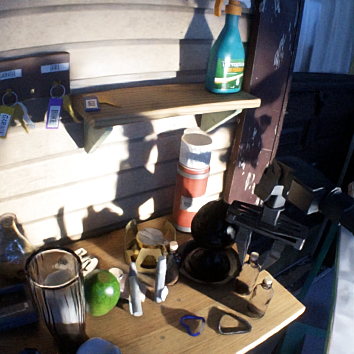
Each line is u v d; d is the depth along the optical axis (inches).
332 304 27.03
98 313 21.25
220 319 23.78
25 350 18.28
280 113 35.38
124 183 30.05
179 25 25.11
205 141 28.41
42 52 20.59
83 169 26.91
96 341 18.26
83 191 28.03
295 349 47.76
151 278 26.96
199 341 22.08
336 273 30.18
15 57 19.65
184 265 28.36
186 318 23.79
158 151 30.38
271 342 26.57
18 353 17.96
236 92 27.05
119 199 30.80
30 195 25.40
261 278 27.86
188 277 26.78
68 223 28.68
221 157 35.51
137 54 24.59
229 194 37.27
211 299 25.57
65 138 24.70
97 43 22.53
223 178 37.36
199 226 25.50
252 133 34.36
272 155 37.97
